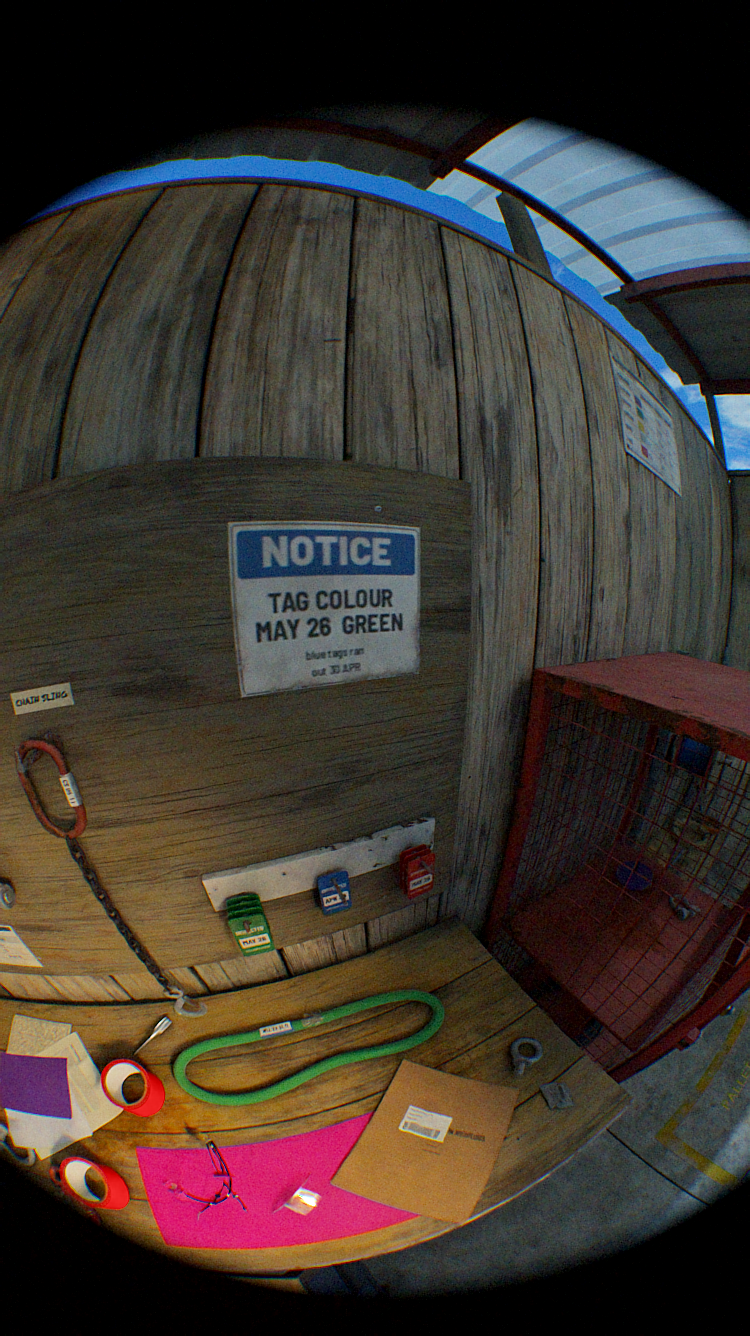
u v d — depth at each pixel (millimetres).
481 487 480
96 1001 395
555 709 705
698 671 619
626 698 441
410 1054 413
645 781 1151
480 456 463
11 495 188
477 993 531
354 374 346
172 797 373
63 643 271
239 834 427
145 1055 318
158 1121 196
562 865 978
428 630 470
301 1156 206
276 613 375
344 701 444
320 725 438
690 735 352
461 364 397
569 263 559
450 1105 307
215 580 335
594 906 817
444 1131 259
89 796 321
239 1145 203
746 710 362
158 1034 372
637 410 607
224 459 297
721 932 647
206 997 486
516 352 425
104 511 255
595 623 698
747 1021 544
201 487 297
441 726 526
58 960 319
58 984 347
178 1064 316
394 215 219
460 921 720
